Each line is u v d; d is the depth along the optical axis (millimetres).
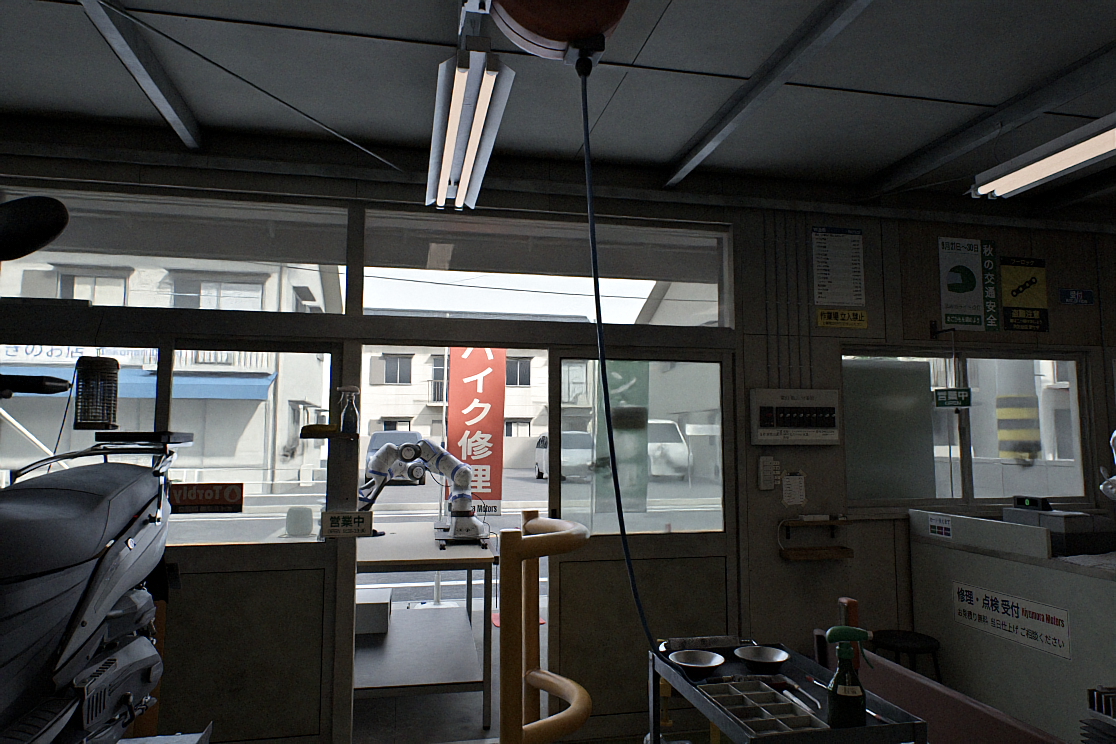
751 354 3659
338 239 4268
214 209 3500
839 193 3859
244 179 3224
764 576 3562
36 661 1541
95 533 1720
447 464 4008
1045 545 2942
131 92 2840
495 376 5697
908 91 2826
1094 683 2723
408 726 3482
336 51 2539
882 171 3660
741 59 2589
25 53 2553
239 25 2367
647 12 2305
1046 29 2398
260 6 2275
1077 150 2558
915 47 2509
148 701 2022
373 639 4163
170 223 4082
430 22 2362
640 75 2706
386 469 3968
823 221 3816
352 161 3337
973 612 3303
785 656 1960
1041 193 4001
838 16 2162
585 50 1570
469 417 5623
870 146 3360
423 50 2532
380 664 3701
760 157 3492
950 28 2393
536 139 3284
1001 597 3151
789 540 3608
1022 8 2281
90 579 1716
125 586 1834
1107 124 2468
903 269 3891
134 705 1937
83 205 3442
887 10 2293
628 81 2752
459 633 4293
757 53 2549
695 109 2985
